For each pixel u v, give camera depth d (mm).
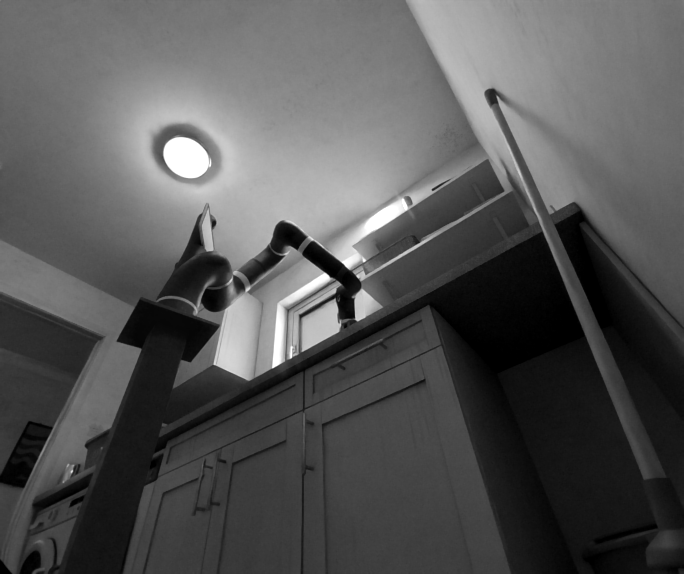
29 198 2238
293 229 1626
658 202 482
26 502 1894
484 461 774
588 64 454
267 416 1208
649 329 808
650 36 321
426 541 722
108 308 2822
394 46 1884
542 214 697
